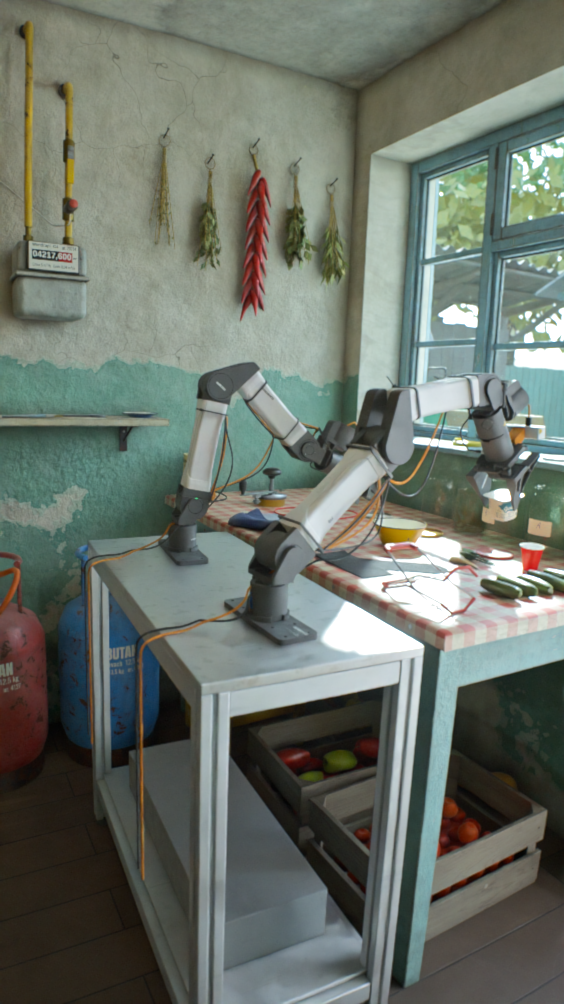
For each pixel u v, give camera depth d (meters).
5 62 1.730
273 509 1.969
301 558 1.015
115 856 1.527
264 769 1.690
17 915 1.331
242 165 2.107
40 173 1.826
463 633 1.020
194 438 1.403
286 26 1.854
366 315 2.314
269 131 2.130
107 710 1.585
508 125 1.903
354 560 1.400
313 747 1.888
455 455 1.937
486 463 1.283
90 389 2.001
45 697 1.833
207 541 1.569
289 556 1.002
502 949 1.291
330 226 2.267
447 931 1.337
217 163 2.067
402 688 0.967
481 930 1.341
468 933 1.333
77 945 1.266
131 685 1.855
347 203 2.315
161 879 1.268
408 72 2.022
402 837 1.024
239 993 1.021
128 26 1.863
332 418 2.441
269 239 2.197
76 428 2.001
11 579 1.983
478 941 1.312
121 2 1.749
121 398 2.052
